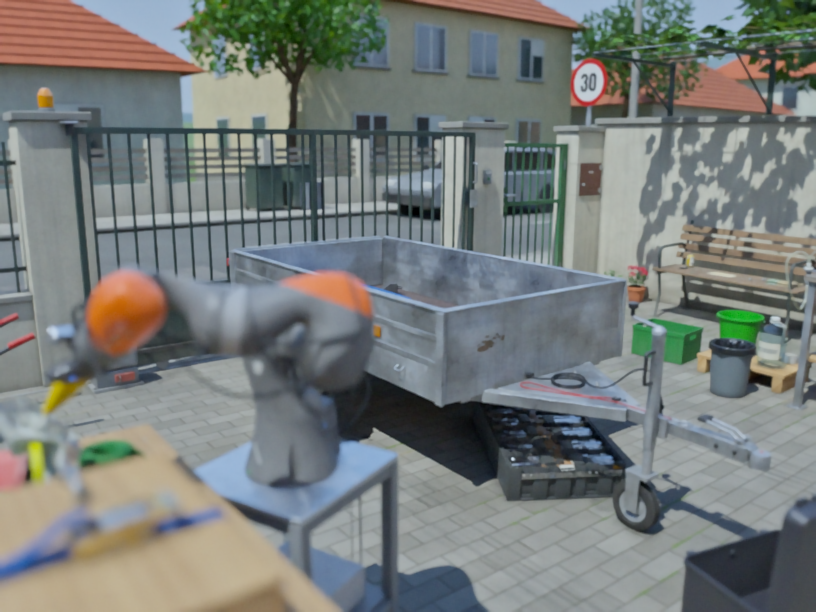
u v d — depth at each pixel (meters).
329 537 2.716
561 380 3.104
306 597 1.132
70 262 4.325
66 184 4.230
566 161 7.062
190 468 1.585
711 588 2.065
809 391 4.356
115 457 1.575
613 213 7.200
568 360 3.292
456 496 3.045
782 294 5.920
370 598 1.994
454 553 2.614
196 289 1.336
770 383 4.508
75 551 0.776
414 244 4.715
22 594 0.723
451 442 3.604
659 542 2.682
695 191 6.440
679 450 3.507
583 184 7.042
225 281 4.874
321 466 1.784
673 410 4.045
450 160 6.212
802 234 5.720
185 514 0.895
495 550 2.634
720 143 6.183
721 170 6.211
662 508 2.939
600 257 7.406
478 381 2.954
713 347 4.243
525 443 3.257
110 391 4.298
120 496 0.937
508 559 2.575
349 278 1.363
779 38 5.069
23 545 0.815
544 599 2.342
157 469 1.019
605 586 2.411
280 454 1.746
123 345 1.291
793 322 5.875
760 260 6.036
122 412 3.962
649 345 5.047
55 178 4.186
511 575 2.477
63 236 4.273
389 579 1.997
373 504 2.973
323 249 4.722
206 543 0.829
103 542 0.791
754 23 5.067
